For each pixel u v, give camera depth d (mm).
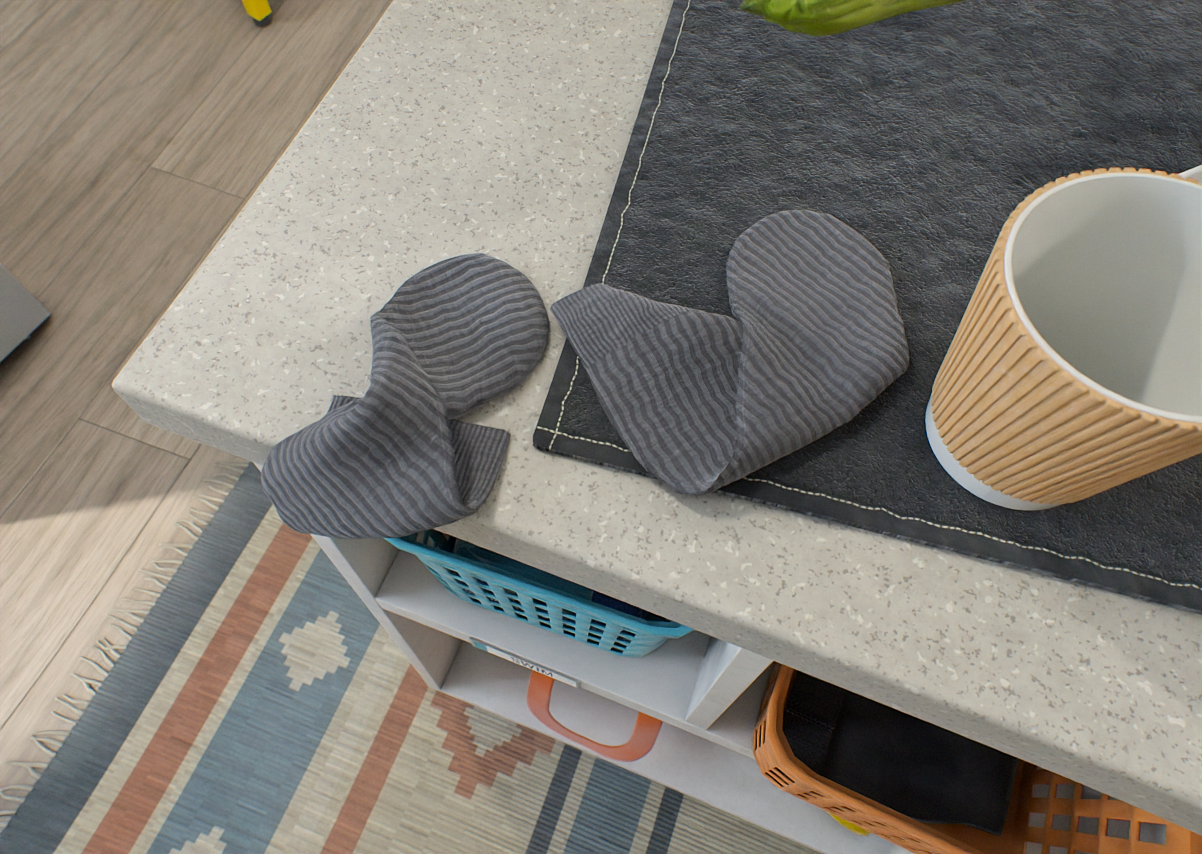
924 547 372
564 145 472
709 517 375
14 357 1440
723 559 366
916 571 367
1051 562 366
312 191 452
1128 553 369
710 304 422
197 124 1684
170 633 1238
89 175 1618
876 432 392
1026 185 461
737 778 1069
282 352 407
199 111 1700
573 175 462
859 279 425
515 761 1172
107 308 1488
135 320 1479
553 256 438
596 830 1138
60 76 1726
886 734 676
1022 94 491
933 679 347
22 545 1297
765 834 1142
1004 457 339
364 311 419
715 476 372
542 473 382
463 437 385
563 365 404
